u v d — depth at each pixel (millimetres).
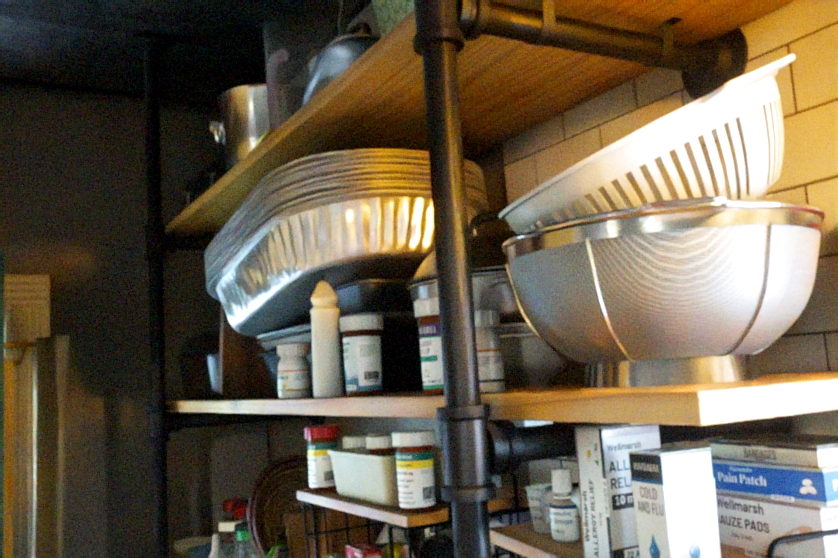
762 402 473
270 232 1023
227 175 1245
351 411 843
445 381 603
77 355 1782
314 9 1533
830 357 697
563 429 637
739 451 611
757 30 764
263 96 1420
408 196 976
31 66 1718
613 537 590
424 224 993
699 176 748
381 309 1011
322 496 1046
